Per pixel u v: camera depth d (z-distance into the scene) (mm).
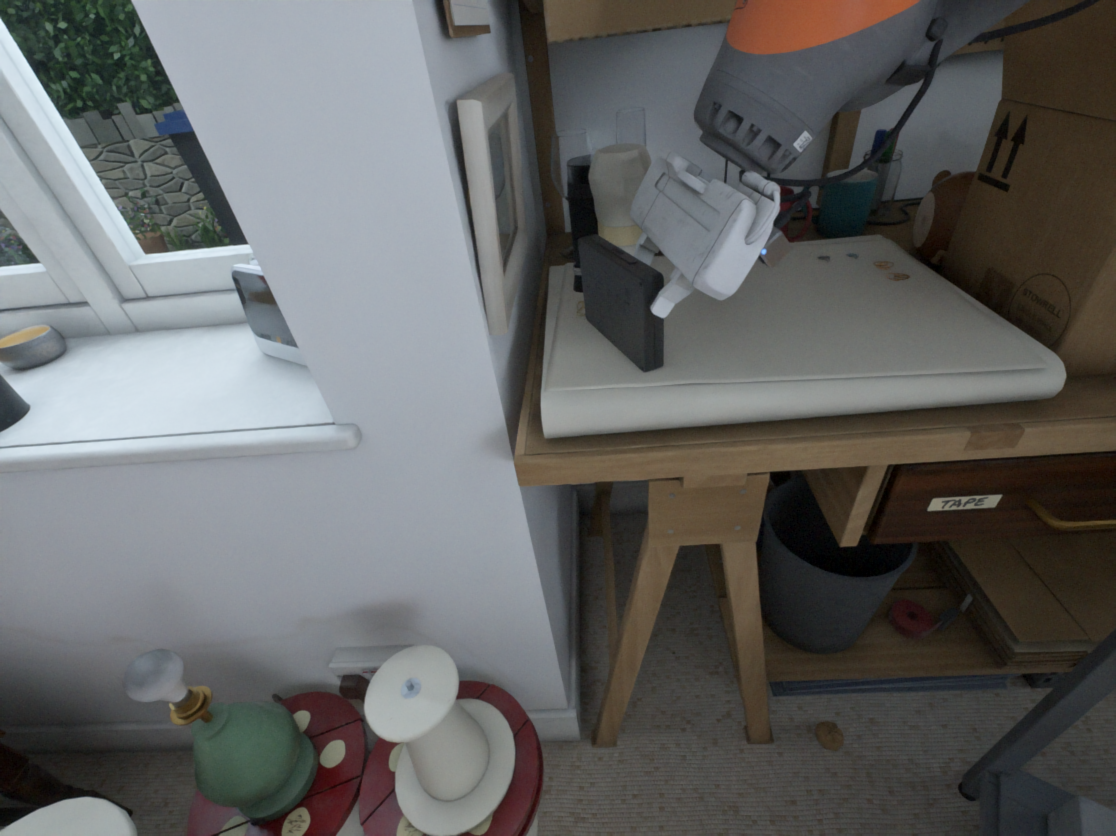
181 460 601
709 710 1135
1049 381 483
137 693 605
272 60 384
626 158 608
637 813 1002
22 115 682
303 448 586
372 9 364
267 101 400
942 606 1047
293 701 949
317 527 713
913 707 1100
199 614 855
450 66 455
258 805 793
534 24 856
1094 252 476
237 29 372
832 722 1067
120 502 687
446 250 470
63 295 842
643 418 507
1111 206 458
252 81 392
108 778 1148
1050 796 842
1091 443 492
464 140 428
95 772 1160
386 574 779
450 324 517
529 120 968
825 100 384
